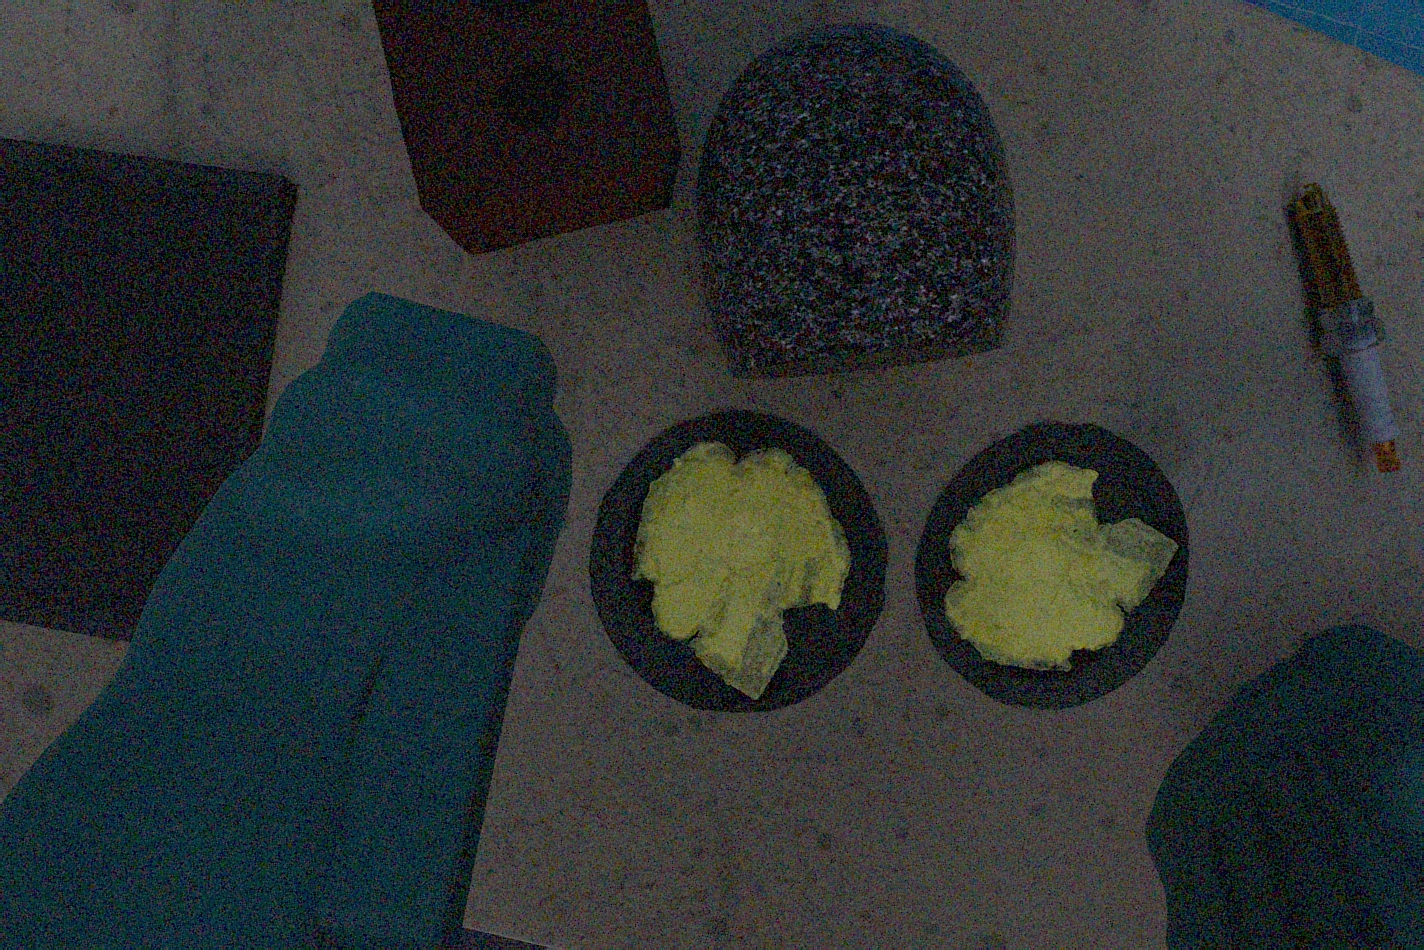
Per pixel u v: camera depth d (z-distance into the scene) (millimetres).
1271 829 60
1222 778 66
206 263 199
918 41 168
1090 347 226
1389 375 233
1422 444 235
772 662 223
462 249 214
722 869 225
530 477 52
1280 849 59
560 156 166
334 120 210
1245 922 59
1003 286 168
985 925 231
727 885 225
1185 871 68
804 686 224
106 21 205
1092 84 224
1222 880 63
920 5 220
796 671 224
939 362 224
